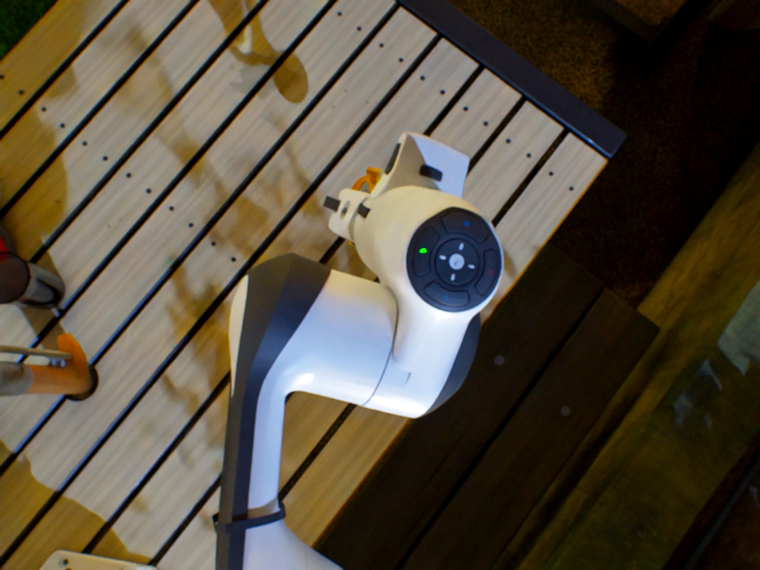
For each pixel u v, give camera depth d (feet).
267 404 1.588
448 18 3.641
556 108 3.600
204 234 3.484
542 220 3.519
